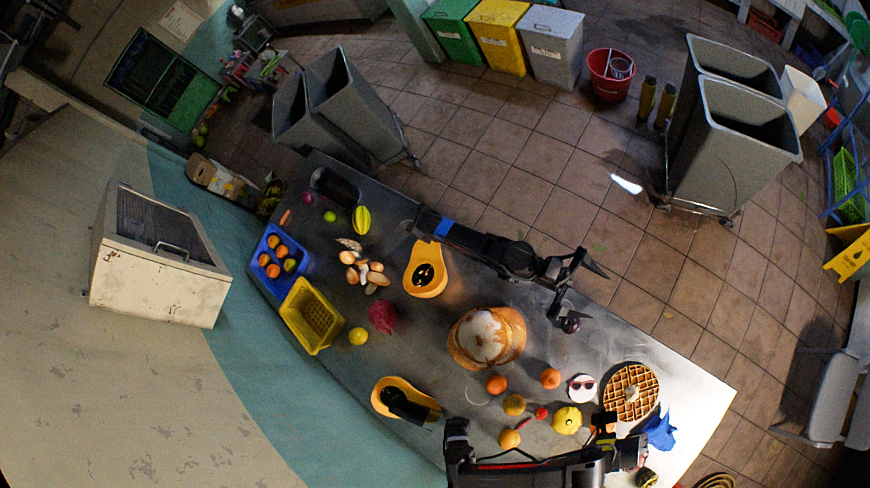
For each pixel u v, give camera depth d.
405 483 0.725
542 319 0.882
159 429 0.375
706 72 0.752
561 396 0.797
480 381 0.898
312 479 0.558
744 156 0.747
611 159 1.688
